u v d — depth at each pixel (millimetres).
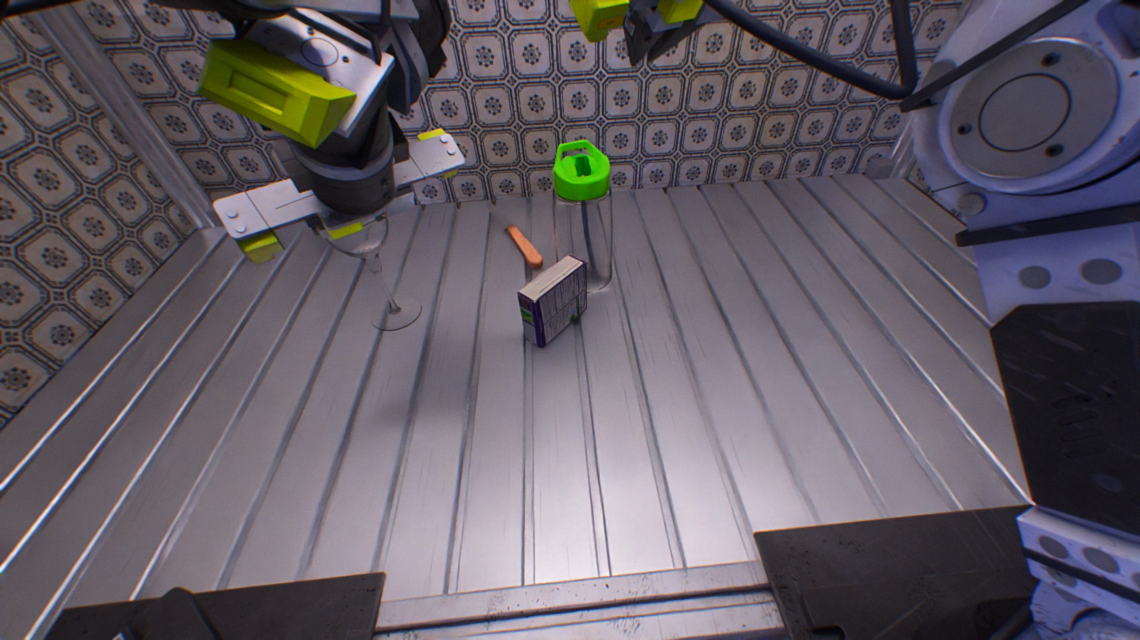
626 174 726
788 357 478
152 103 594
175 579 340
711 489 377
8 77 476
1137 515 140
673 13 263
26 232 478
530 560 353
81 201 535
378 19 221
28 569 349
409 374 476
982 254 157
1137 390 130
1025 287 149
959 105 139
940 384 447
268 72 177
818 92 661
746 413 429
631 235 650
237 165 661
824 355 478
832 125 699
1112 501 144
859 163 751
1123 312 128
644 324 519
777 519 358
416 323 531
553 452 406
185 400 460
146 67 565
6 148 468
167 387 473
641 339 502
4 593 338
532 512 379
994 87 130
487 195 731
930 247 609
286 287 587
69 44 518
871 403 434
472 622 286
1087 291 136
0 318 451
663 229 659
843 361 472
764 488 377
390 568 341
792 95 661
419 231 674
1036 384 152
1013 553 295
